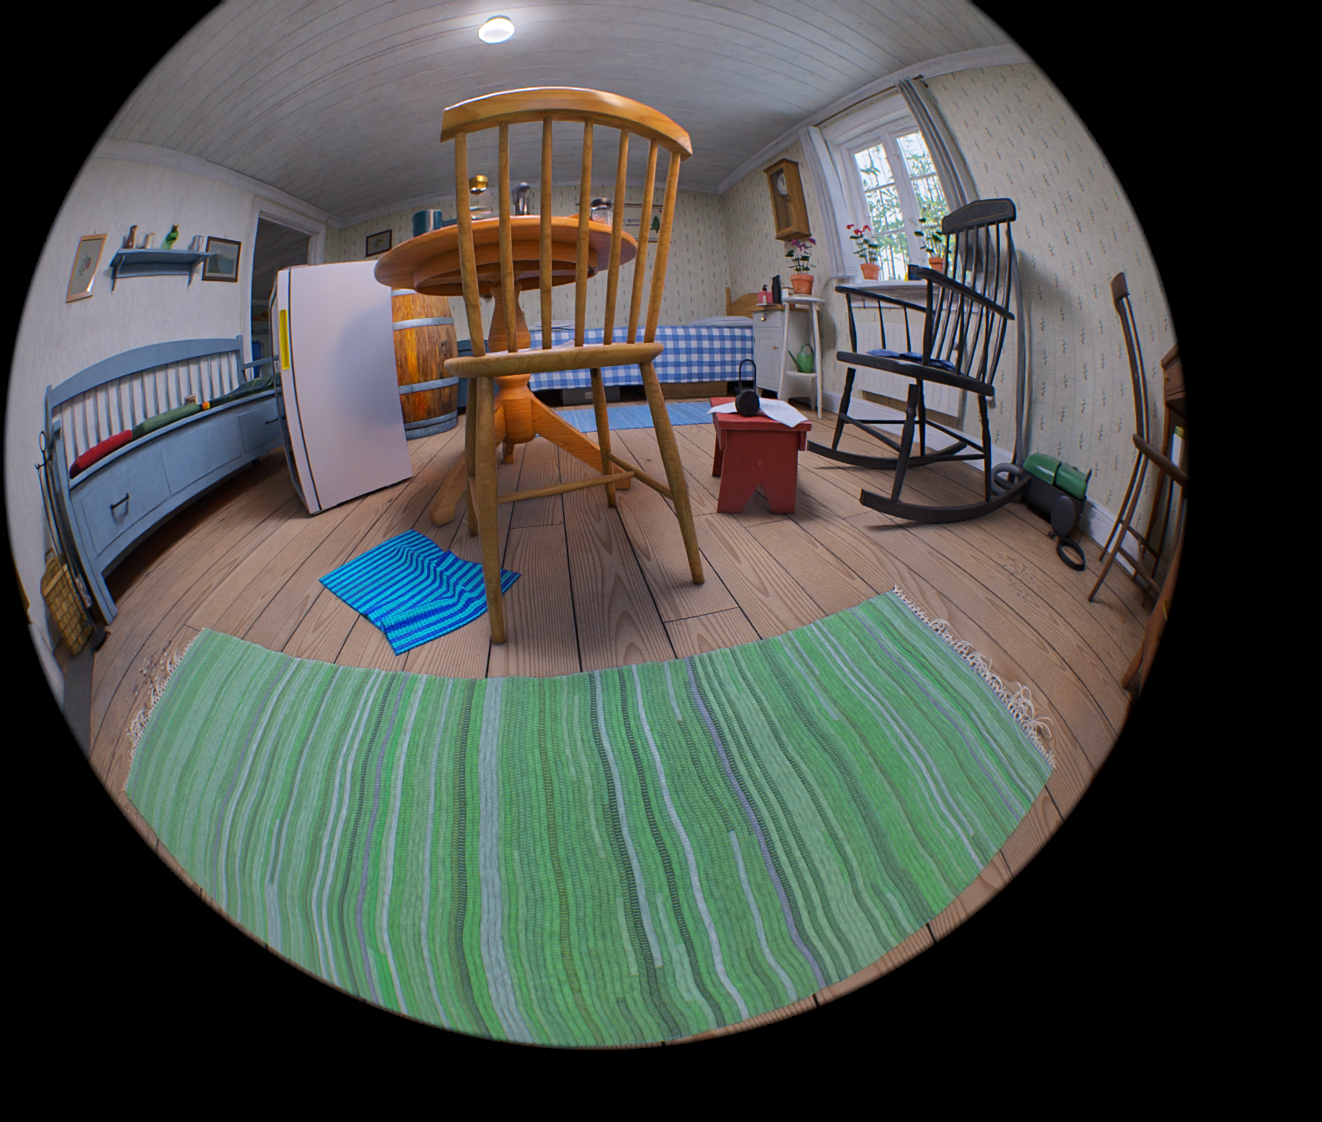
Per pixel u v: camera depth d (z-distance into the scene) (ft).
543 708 1.429
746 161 7.693
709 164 8.286
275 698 1.132
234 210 3.644
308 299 2.981
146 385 2.370
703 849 0.685
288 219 5.921
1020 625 0.942
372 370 3.841
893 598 1.741
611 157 8.144
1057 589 0.871
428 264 2.684
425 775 0.996
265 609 1.845
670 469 2.177
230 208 3.468
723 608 2.039
